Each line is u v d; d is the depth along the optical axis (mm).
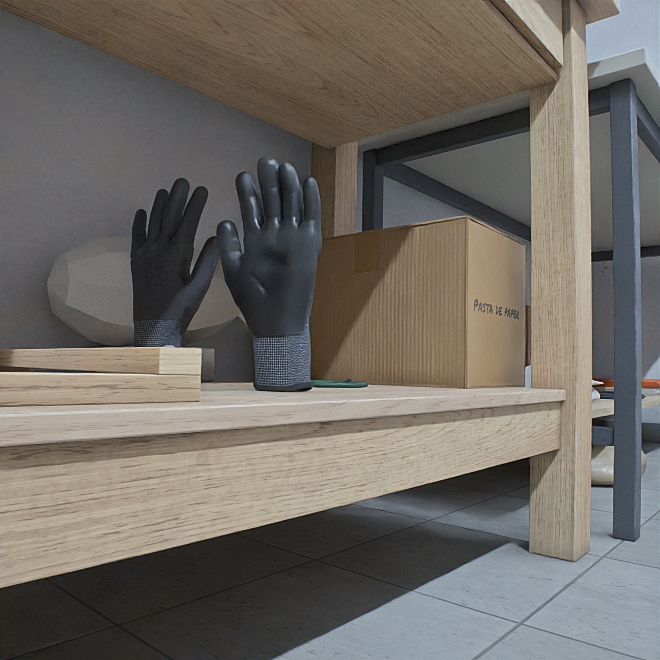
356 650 545
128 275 774
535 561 812
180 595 666
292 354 570
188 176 1017
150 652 528
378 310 882
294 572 754
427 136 1218
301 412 418
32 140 814
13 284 793
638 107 1005
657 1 2312
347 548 861
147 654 524
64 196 849
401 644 558
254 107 983
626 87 950
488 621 613
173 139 994
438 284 821
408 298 850
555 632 586
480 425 642
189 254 674
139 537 327
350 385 727
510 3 706
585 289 857
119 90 918
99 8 703
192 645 545
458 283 801
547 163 866
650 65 925
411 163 1398
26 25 807
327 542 889
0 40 780
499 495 1248
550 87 868
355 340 908
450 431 592
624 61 924
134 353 394
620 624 604
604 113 1088
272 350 576
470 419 625
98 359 434
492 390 741
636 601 666
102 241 782
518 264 939
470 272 803
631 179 939
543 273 862
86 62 876
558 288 846
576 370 823
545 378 851
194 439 358
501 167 1407
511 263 915
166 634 566
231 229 621
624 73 936
